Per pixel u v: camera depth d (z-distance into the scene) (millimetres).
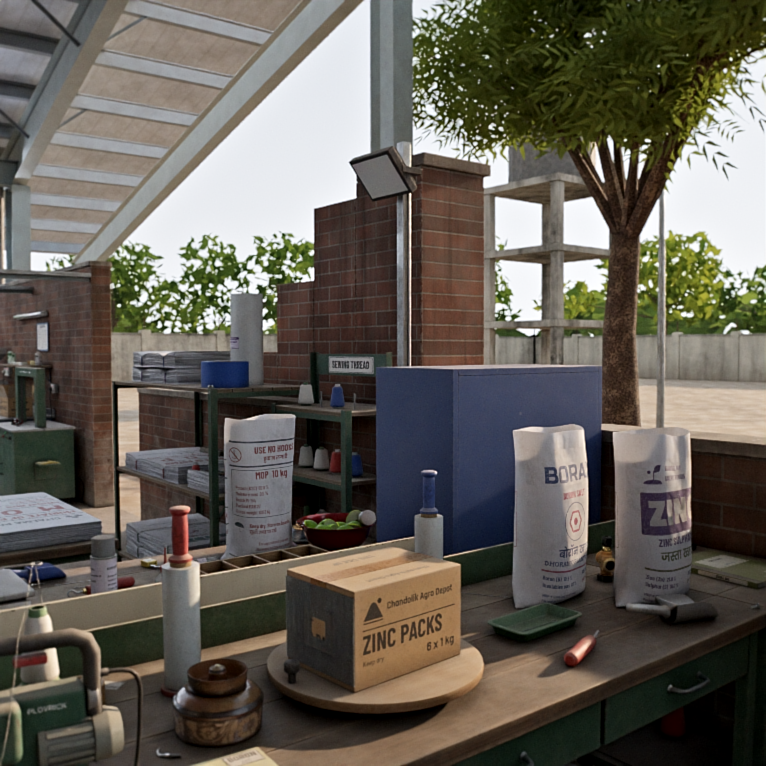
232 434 2713
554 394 3050
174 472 5039
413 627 1664
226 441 2732
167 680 1662
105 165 14499
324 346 5197
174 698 1493
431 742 1462
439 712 1585
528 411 2965
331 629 1610
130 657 1814
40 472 7967
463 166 4583
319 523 2910
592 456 3202
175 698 1488
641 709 1865
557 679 1741
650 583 2213
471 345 4691
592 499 3212
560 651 1906
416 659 1675
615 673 1769
